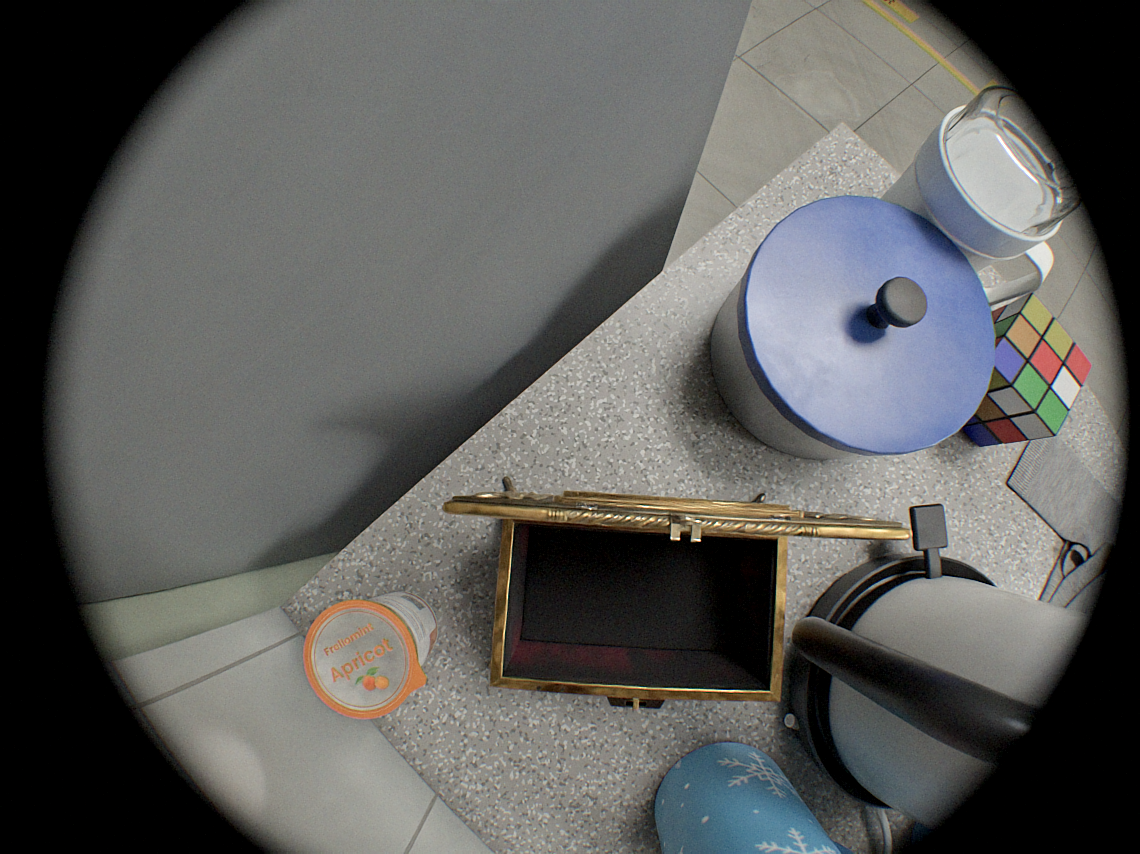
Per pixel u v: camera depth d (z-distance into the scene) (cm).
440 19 11.5
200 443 18.0
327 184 13.4
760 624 25.7
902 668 16.0
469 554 32.6
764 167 137.9
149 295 11.5
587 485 33.3
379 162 14.1
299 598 32.1
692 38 20.0
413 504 33.1
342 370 22.0
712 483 33.3
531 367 44.0
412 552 32.6
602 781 30.2
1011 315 28.5
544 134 18.8
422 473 45.8
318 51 9.9
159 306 12.0
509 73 14.8
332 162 12.9
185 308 12.8
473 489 33.3
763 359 25.5
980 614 21.9
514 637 26.5
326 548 42.0
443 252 20.5
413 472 43.4
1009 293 29.9
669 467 33.5
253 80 9.3
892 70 144.7
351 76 11.1
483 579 32.3
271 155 11.3
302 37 9.3
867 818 29.3
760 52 145.1
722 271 35.7
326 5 9.1
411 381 28.3
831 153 37.4
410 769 29.9
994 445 33.5
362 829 22.7
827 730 27.5
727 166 137.8
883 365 25.5
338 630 25.4
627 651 28.8
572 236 28.4
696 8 18.3
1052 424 26.5
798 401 25.2
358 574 32.4
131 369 12.7
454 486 33.3
